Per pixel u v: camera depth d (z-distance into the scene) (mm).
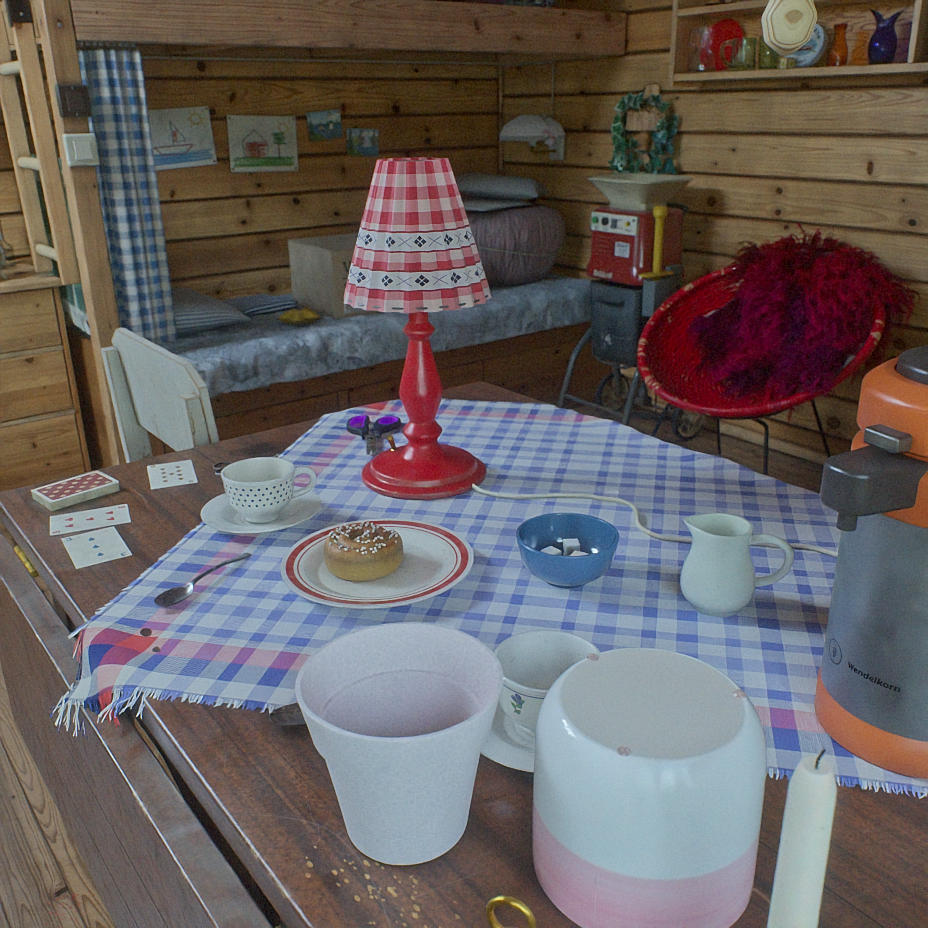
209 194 3426
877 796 641
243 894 612
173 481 1203
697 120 3305
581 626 853
